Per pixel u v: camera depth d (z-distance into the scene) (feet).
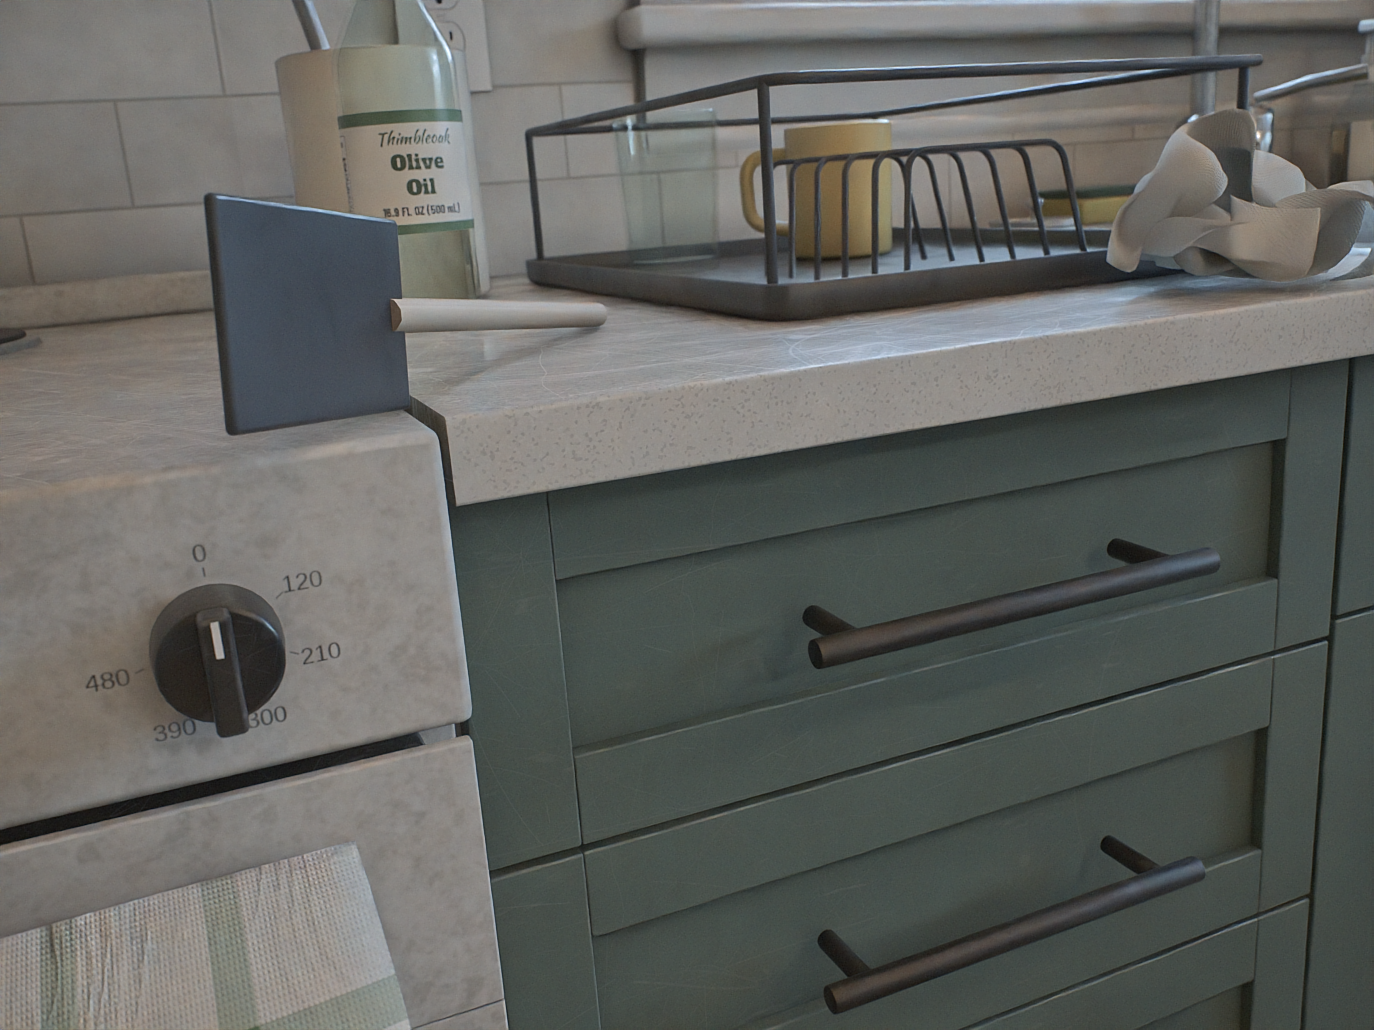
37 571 1.135
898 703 1.759
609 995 1.697
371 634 1.276
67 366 2.052
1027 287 2.065
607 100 3.405
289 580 1.230
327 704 1.273
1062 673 1.874
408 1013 1.365
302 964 1.073
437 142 2.129
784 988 1.820
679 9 3.297
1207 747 2.079
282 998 1.047
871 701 1.738
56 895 1.185
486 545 1.457
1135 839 2.056
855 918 1.846
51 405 1.620
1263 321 1.728
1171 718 1.991
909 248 2.111
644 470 1.393
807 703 1.695
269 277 1.124
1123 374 1.646
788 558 1.662
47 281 2.951
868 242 2.936
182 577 1.188
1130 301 1.859
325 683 1.267
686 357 1.601
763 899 1.769
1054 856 1.988
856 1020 1.857
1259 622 2.027
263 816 1.251
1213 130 1.937
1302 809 2.174
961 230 3.112
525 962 1.601
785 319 1.916
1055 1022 2.036
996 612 1.609
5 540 1.119
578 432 1.351
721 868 1.696
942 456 1.697
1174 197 1.848
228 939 1.081
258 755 1.255
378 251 1.315
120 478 1.150
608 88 3.399
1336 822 2.221
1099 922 2.027
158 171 2.997
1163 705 1.978
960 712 1.809
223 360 1.068
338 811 1.282
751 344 1.681
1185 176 1.830
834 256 2.940
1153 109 4.149
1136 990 2.100
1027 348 1.573
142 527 1.163
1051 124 3.999
